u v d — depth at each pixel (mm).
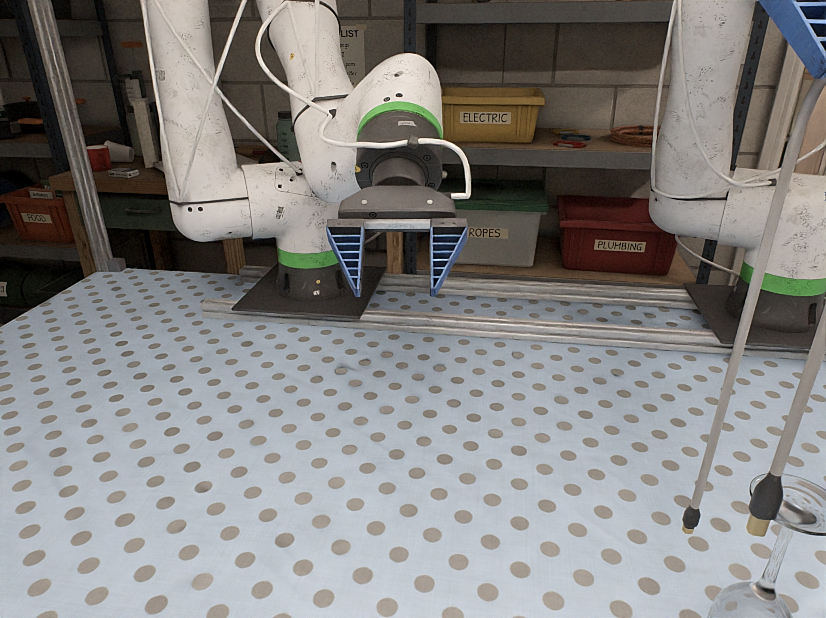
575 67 2088
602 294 1188
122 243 2478
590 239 1943
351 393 908
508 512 683
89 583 598
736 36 814
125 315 1161
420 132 643
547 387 920
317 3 752
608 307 1182
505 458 768
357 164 654
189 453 781
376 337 1072
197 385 930
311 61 833
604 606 571
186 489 720
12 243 2329
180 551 634
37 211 2276
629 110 2118
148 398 898
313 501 700
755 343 971
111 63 2330
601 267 1985
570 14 1614
